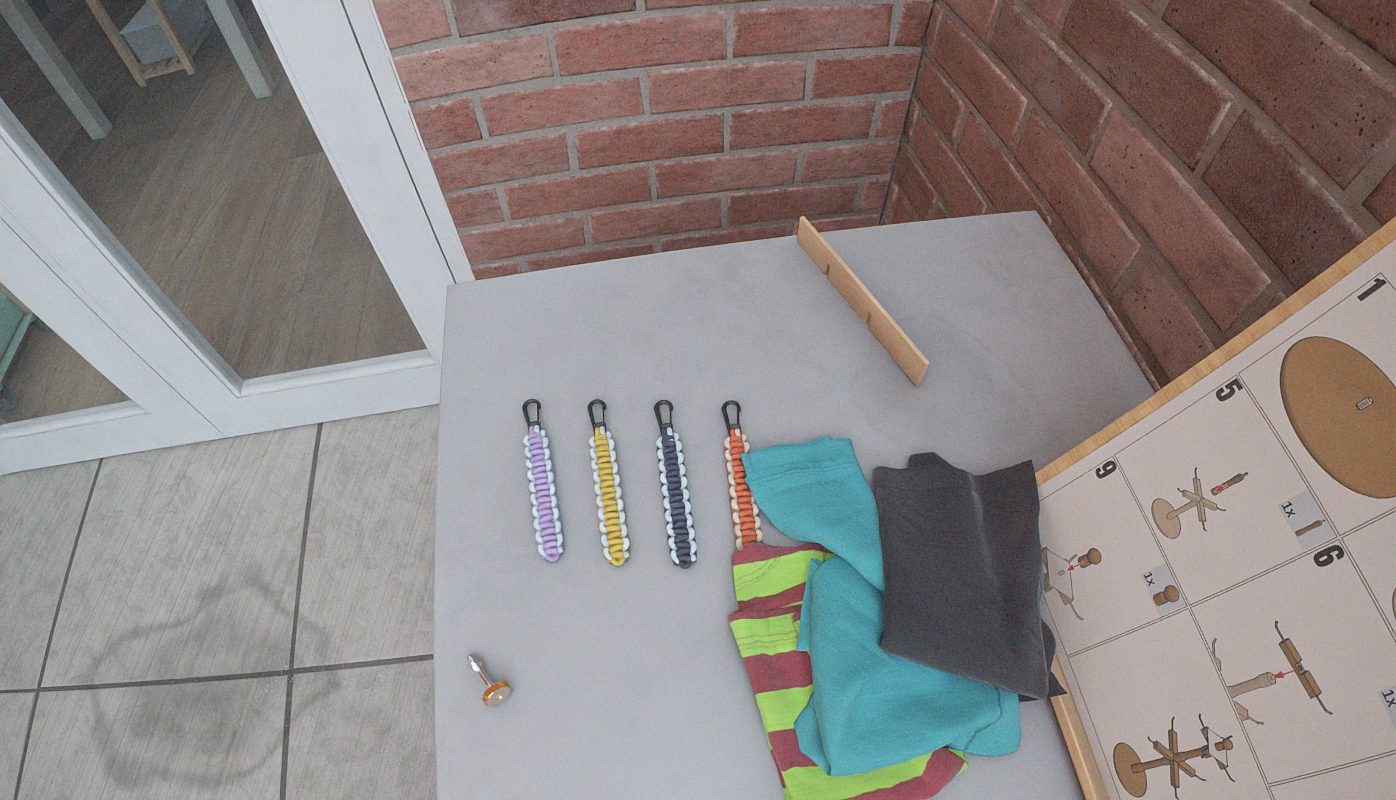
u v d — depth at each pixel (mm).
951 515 431
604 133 886
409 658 1130
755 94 873
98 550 1240
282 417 1367
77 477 1343
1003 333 551
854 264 600
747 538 446
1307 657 265
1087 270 613
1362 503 254
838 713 353
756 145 945
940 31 797
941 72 819
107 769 992
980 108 743
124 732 1032
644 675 404
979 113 752
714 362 540
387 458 1363
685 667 407
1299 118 355
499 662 410
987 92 720
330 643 1142
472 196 933
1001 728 362
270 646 1135
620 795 364
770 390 524
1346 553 258
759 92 871
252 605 1180
